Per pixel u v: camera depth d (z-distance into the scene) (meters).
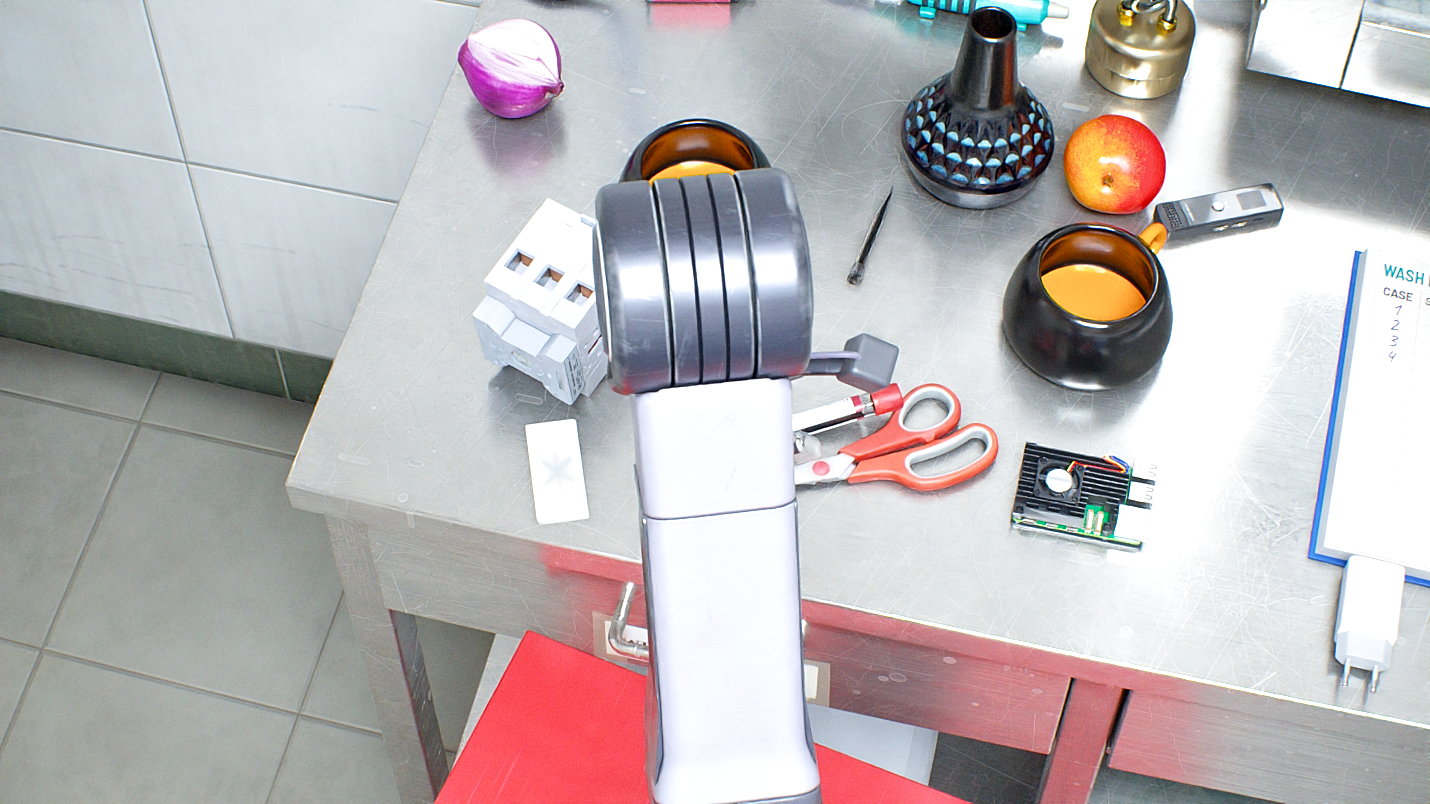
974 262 1.635
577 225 1.532
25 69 2.248
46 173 2.388
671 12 1.767
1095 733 1.597
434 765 1.947
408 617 1.763
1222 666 1.459
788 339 0.885
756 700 0.984
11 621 2.479
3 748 2.395
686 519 0.933
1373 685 1.432
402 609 1.672
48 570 2.515
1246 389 1.575
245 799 2.366
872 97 1.720
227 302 2.504
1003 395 1.573
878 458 1.533
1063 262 1.615
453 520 1.521
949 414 1.552
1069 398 1.572
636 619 1.596
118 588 2.503
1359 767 1.522
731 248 0.875
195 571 2.515
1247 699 1.456
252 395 2.642
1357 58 1.600
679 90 1.724
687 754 0.995
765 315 0.878
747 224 0.879
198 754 2.393
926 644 1.497
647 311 0.873
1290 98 1.721
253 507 2.560
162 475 2.583
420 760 1.919
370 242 2.347
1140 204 1.621
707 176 0.904
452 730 2.410
